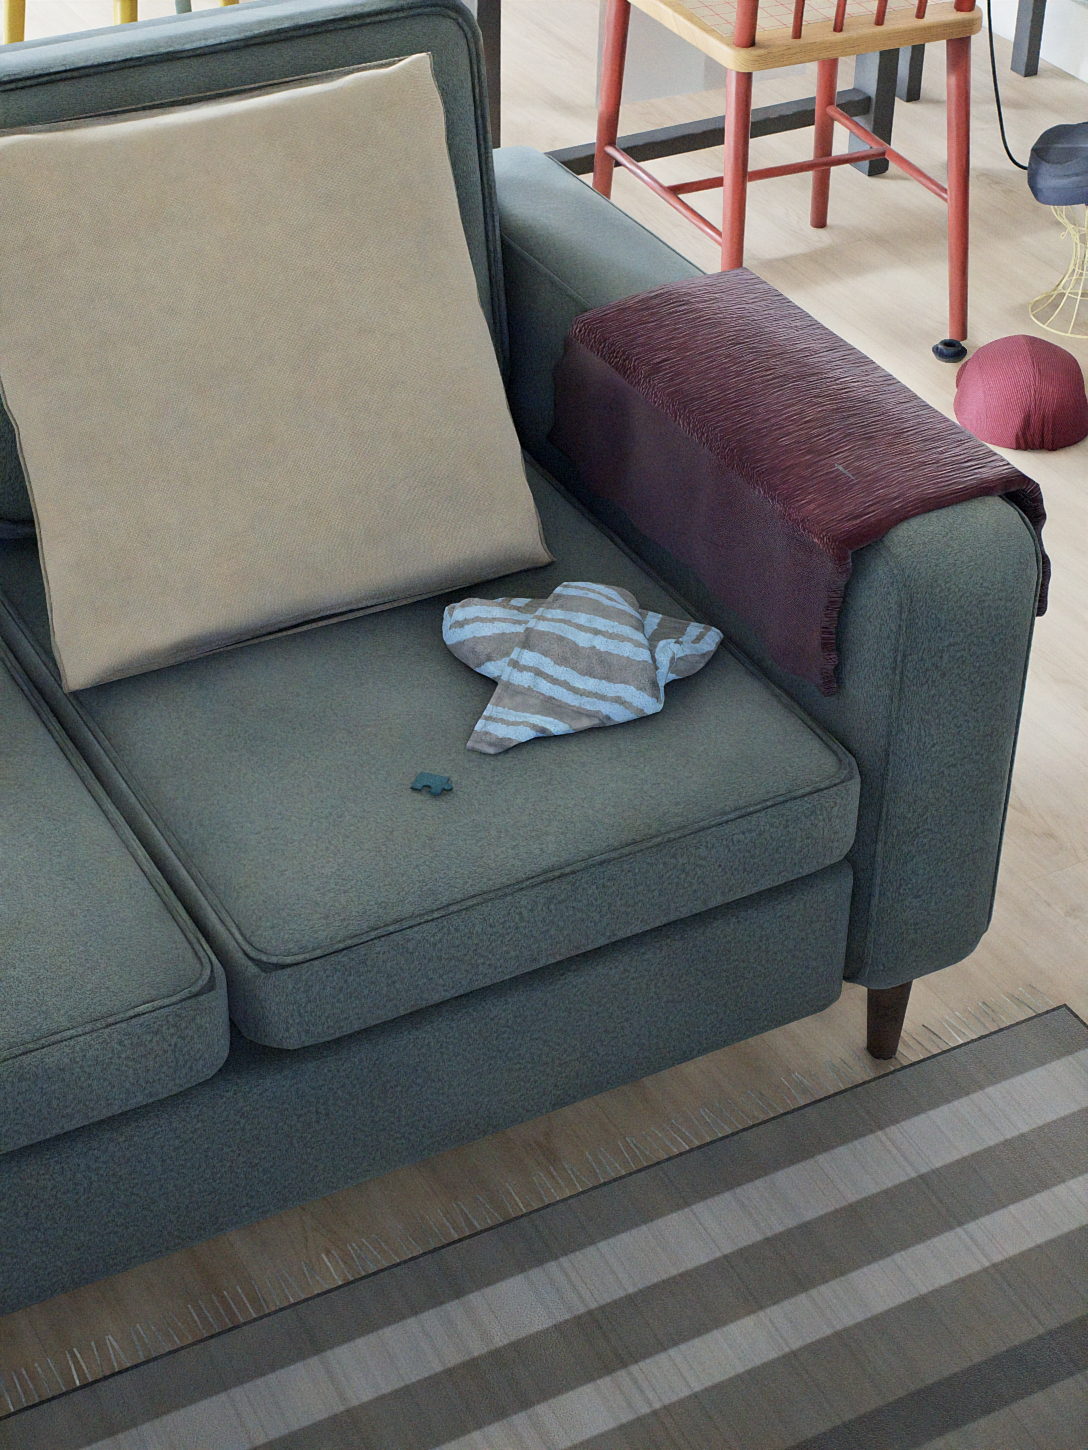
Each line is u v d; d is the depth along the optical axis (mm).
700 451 2201
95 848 1973
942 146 4152
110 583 2114
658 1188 2284
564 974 2083
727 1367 2123
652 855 2015
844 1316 2168
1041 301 3710
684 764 2072
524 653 2120
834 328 3634
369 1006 1947
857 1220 2256
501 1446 2055
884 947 2239
